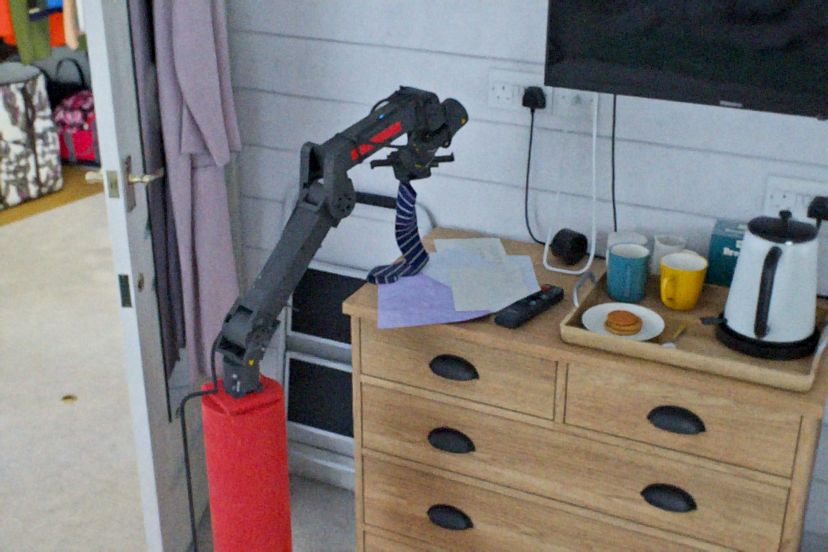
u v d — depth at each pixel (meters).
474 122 2.403
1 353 3.648
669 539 2.022
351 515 2.847
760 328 1.848
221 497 1.872
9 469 3.035
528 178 2.368
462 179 2.470
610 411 1.978
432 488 2.229
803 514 2.210
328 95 2.542
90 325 3.837
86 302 4.005
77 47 4.672
